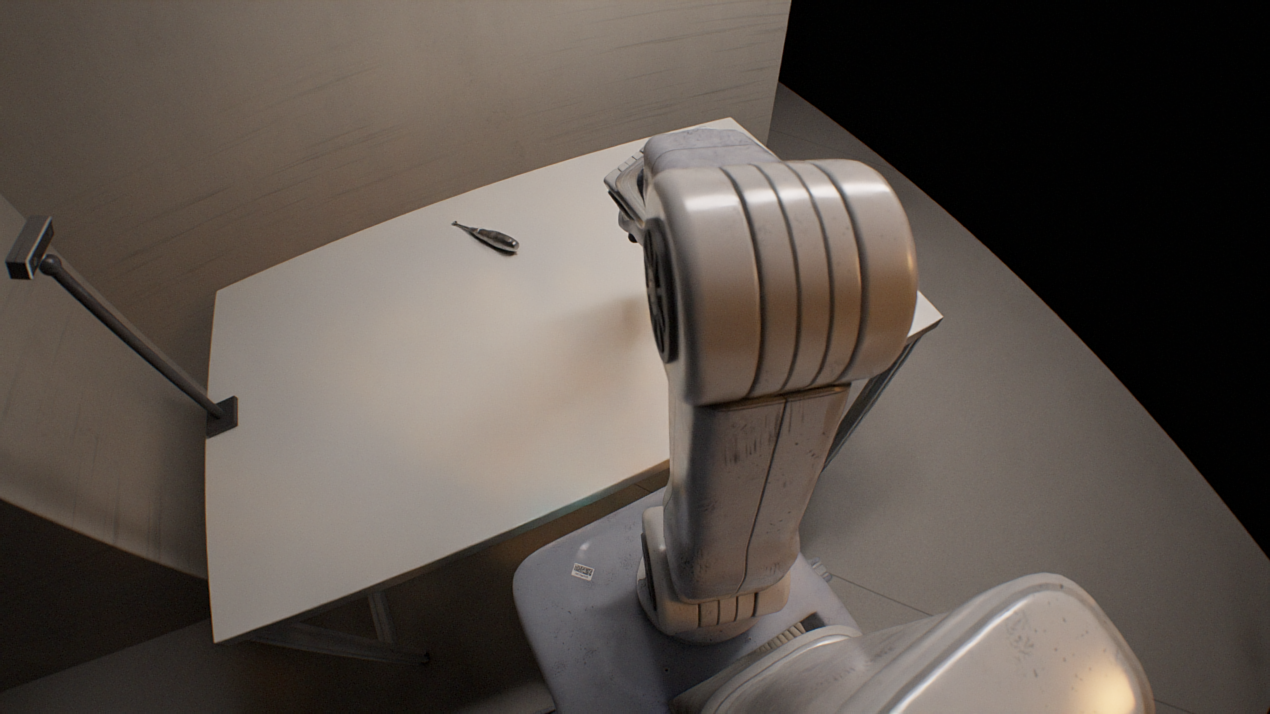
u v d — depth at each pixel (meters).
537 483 0.678
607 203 1.016
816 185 0.176
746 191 0.174
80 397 0.811
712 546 0.293
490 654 1.173
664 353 0.203
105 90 0.702
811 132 2.545
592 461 0.697
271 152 0.989
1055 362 1.672
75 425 0.773
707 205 0.169
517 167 1.356
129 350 1.027
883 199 0.174
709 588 0.323
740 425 0.216
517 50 1.103
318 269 0.928
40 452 0.662
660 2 1.157
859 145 2.485
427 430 0.724
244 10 0.755
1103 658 0.142
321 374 0.781
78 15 0.590
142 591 0.922
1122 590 1.168
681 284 0.167
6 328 0.652
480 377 0.778
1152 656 1.041
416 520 0.643
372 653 0.882
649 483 1.455
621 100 1.340
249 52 0.816
